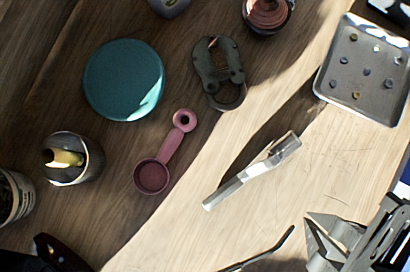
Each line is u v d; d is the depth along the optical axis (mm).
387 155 598
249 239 602
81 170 618
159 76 558
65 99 631
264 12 565
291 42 618
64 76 634
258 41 621
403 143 598
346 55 609
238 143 612
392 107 600
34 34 566
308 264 414
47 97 633
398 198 364
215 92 617
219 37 585
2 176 583
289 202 602
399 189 1117
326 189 600
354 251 383
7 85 562
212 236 605
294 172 605
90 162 550
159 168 613
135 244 610
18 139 631
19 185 566
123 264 609
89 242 614
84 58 634
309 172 603
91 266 611
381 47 607
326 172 602
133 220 613
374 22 613
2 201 584
